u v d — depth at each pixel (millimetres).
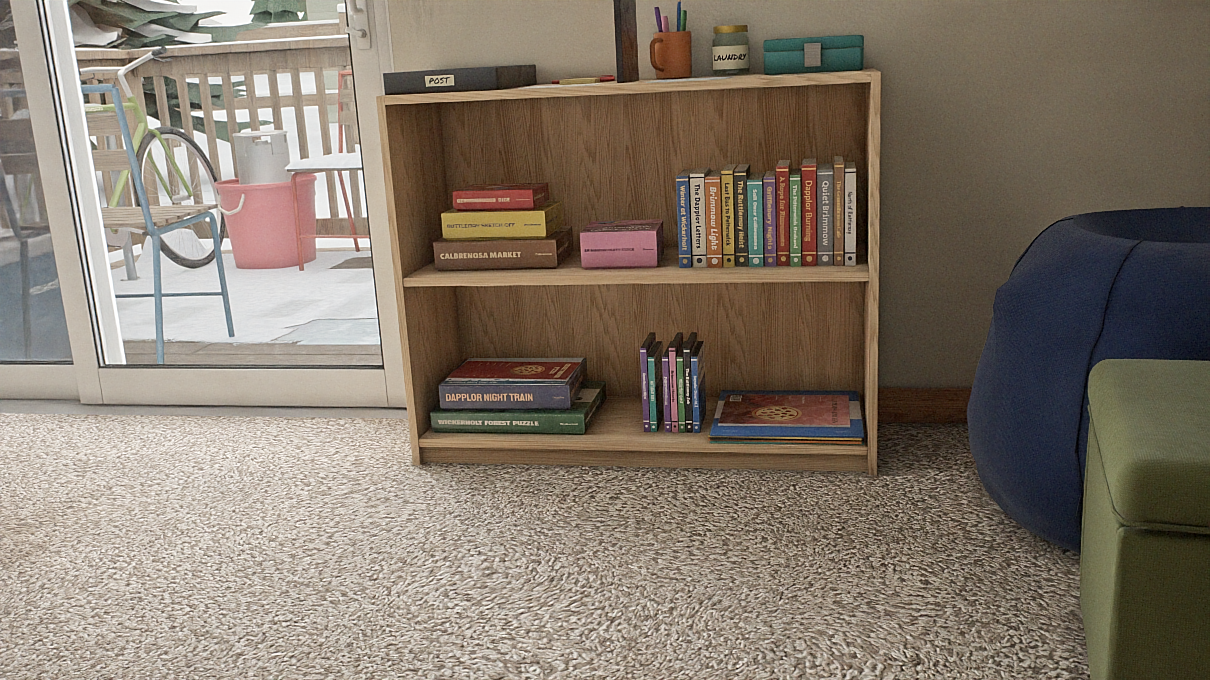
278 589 1912
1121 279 1767
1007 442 1914
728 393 2600
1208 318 1675
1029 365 1871
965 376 2527
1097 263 1815
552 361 2610
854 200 2216
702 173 2272
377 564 1988
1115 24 2286
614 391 2693
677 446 2345
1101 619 1330
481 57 2555
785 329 2573
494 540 2062
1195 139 2312
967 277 2471
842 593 1794
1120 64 2303
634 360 2663
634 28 2336
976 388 2083
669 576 1883
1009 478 1924
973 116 2383
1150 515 1184
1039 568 1842
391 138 2309
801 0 2391
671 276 2255
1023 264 2036
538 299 2670
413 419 2444
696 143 2505
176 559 2053
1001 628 1662
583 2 2479
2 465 2615
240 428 2795
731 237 2281
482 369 2569
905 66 2384
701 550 1975
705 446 2333
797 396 2534
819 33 2401
